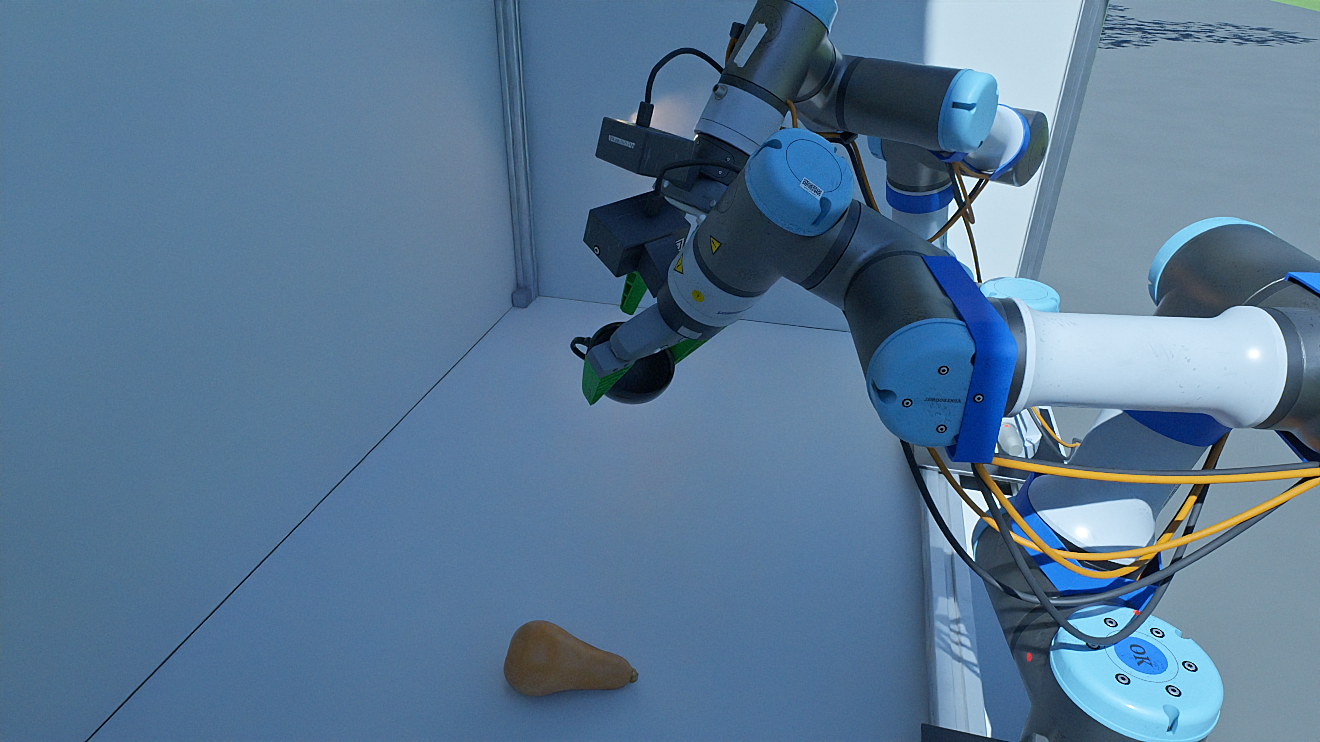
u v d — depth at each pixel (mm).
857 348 444
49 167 614
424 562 911
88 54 633
